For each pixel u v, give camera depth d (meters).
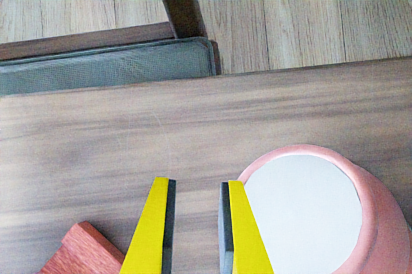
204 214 0.427
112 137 0.435
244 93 0.432
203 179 0.429
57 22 1.222
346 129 0.425
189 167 0.430
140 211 0.430
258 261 0.143
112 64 0.724
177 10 0.684
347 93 0.427
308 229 0.303
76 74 0.726
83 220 0.431
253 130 0.429
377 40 1.181
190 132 0.432
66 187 0.434
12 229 0.434
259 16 1.198
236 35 1.198
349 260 0.292
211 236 0.425
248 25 1.198
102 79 0.724
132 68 0.722
